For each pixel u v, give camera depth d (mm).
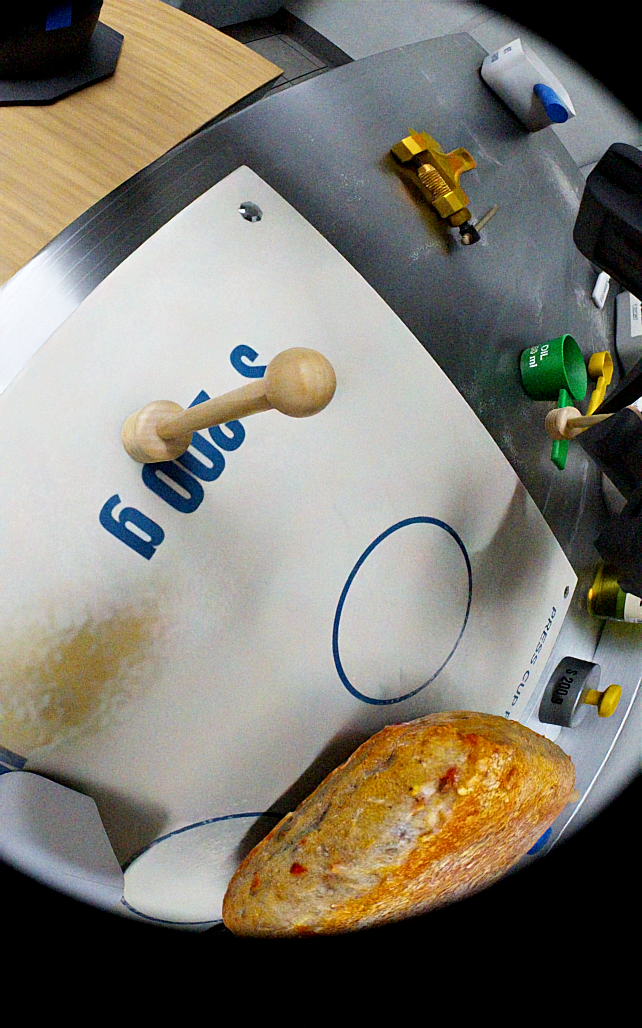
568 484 363
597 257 95
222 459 183
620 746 307
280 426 197
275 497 194
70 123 304
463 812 100
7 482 142
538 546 305
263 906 98
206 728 170
